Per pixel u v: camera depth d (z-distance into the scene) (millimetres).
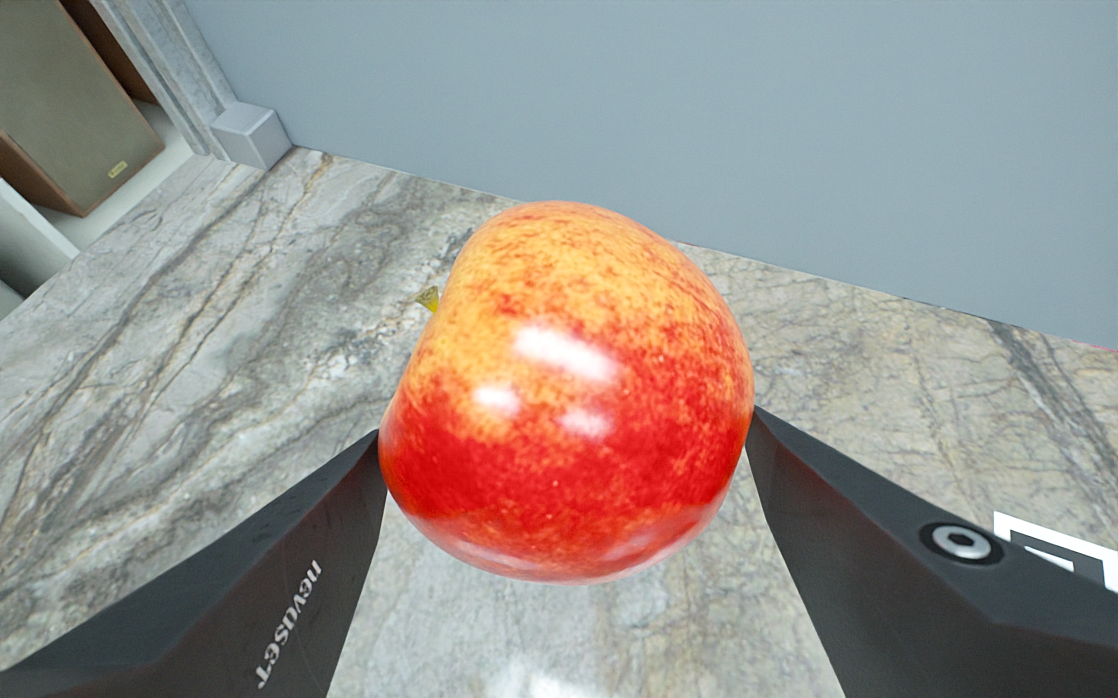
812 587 89
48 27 816
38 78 822
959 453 312
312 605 84
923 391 334
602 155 372
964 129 276
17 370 368
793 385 339
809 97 292
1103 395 328
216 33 417
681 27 289
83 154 906
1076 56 238
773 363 348
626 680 258
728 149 334
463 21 333
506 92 361
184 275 409
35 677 54
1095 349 345
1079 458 308
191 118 447
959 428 320
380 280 399
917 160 297
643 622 271
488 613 276
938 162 294
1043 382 334
